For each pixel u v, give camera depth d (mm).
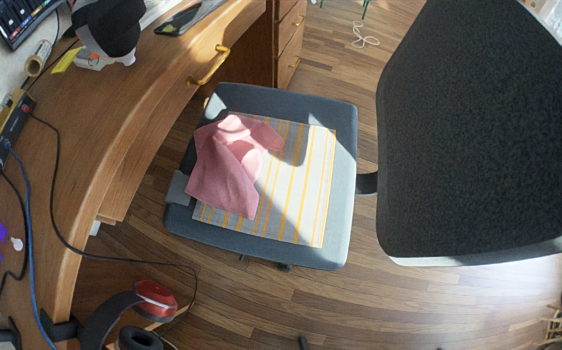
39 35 268
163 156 995
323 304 747
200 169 462
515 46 81
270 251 408
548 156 60
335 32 1469
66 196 159
